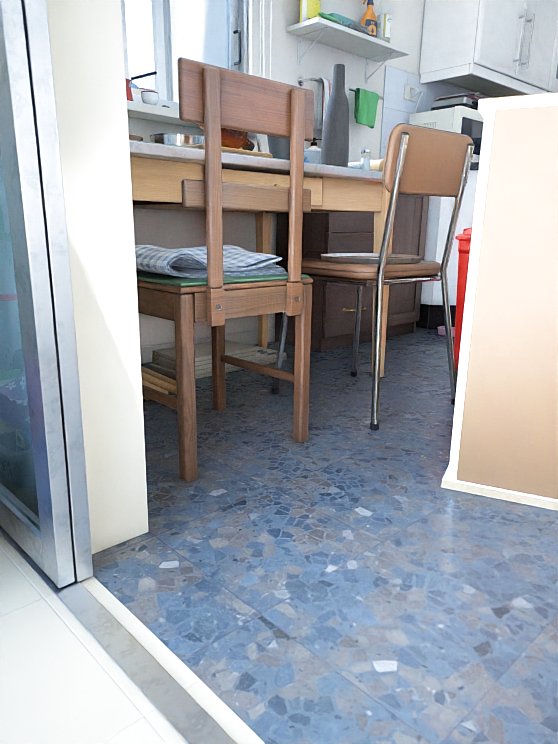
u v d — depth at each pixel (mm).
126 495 1034
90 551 930
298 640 809
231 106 1174
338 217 2537
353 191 1936
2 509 1062
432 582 946
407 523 1131
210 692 719
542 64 3526
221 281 1218
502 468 1236
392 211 1545
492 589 932
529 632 836
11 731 666
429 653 790
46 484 871
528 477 1217
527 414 1189
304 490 1263
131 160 1370
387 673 754
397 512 1173
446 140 1605
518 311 1153
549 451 1188
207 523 1118
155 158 1408
